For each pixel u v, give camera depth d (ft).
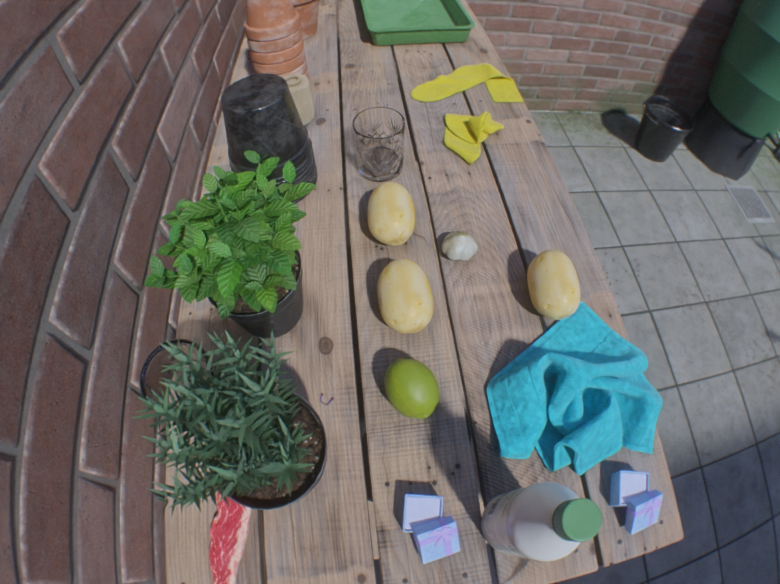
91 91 1.166
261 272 1.298
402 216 1.842
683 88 6.451
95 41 1.146
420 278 1.675
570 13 5.253
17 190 0.845
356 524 1.385
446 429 1.572
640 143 6.293
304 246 1.997
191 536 1.328
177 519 1.357
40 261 0.943
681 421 4.145
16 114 0.803
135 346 1.458
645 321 4.806
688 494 3.712
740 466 3.810
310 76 2.757
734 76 4.983
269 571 1.283
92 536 0.948
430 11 3.316
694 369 4.460
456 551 1.307
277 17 2.176
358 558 1.323
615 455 1.501
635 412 1.513
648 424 1.451
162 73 1.735
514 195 2.182
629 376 1.650
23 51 0.773
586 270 1.949
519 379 1.532
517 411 1.539
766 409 4.137
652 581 3.268
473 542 1.355
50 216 0.992
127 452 1.265
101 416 1.152
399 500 1.434
